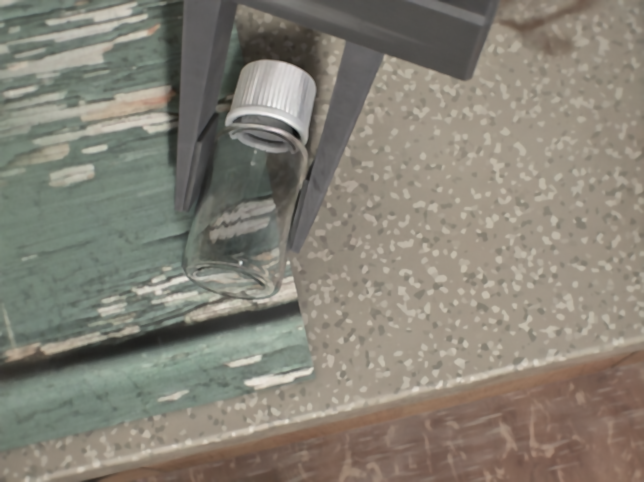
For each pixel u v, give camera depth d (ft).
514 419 4.637
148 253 1.725
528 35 1.769
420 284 1.715
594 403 4.638
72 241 1.730
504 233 1.723
